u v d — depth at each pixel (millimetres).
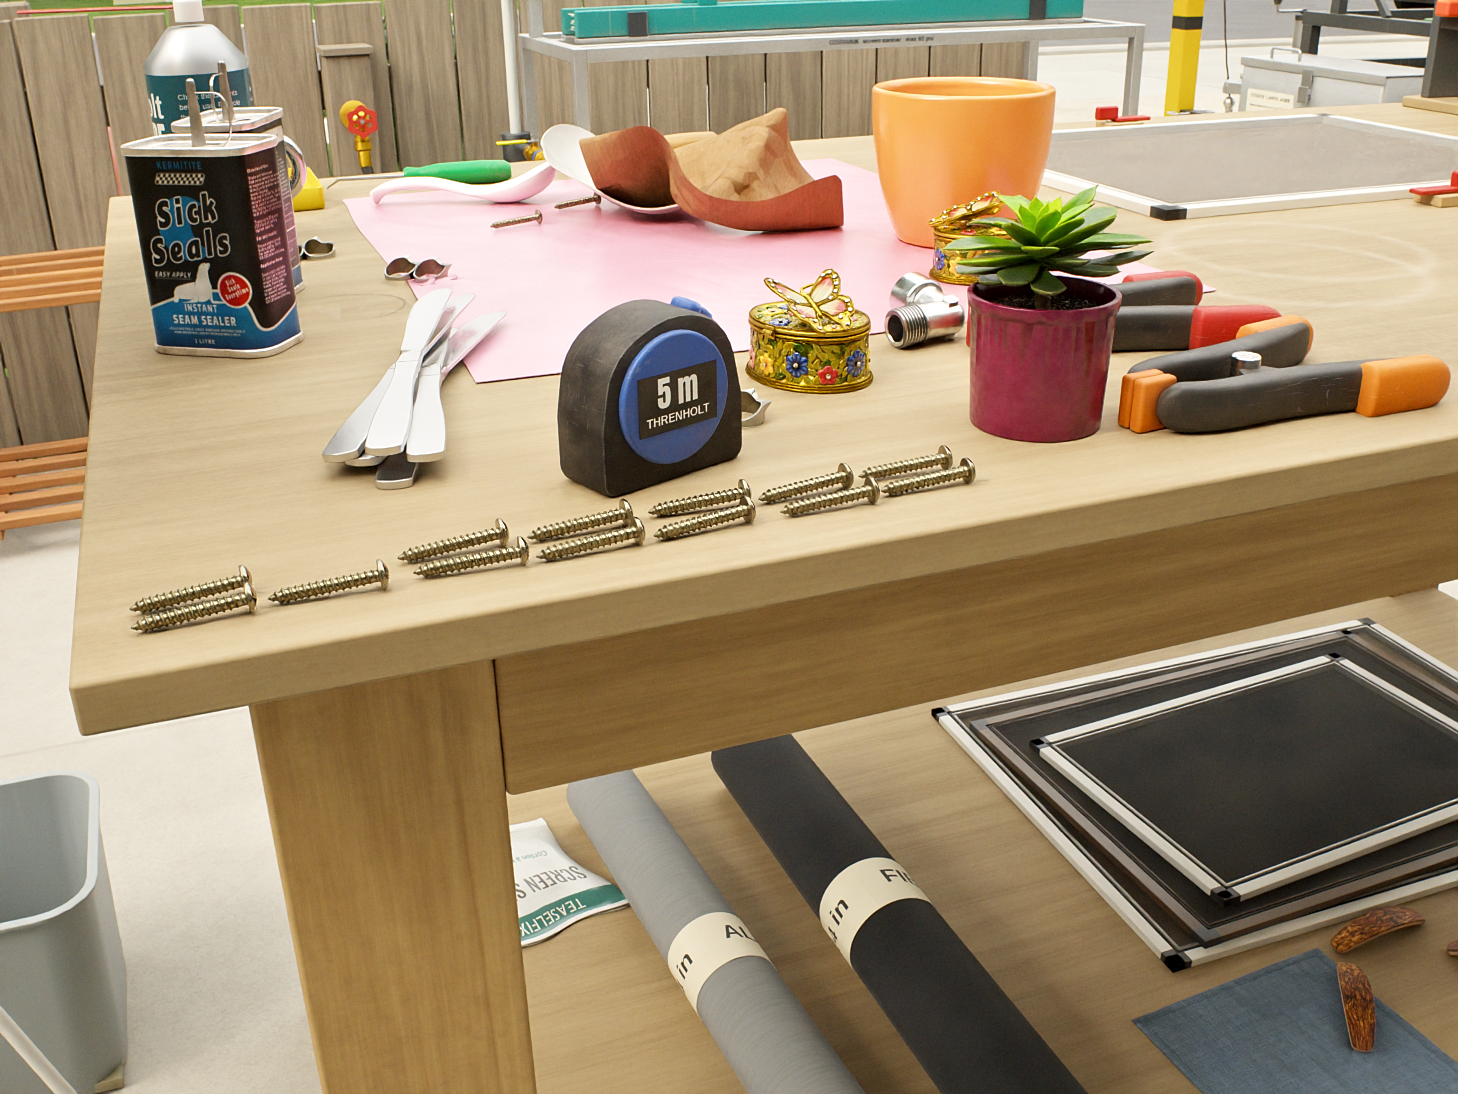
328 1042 564
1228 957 1217
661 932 1193
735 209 955
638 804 1328
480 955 576
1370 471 589
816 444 600
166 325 736
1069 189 1121
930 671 606
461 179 1189
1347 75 3859
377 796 530
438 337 704
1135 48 2953
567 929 1269
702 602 491
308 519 534
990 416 604
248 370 713
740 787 1382
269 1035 1473
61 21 2743
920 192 909
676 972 1163
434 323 705
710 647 560
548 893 1294
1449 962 1202
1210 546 639
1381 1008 1152
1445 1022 1136
